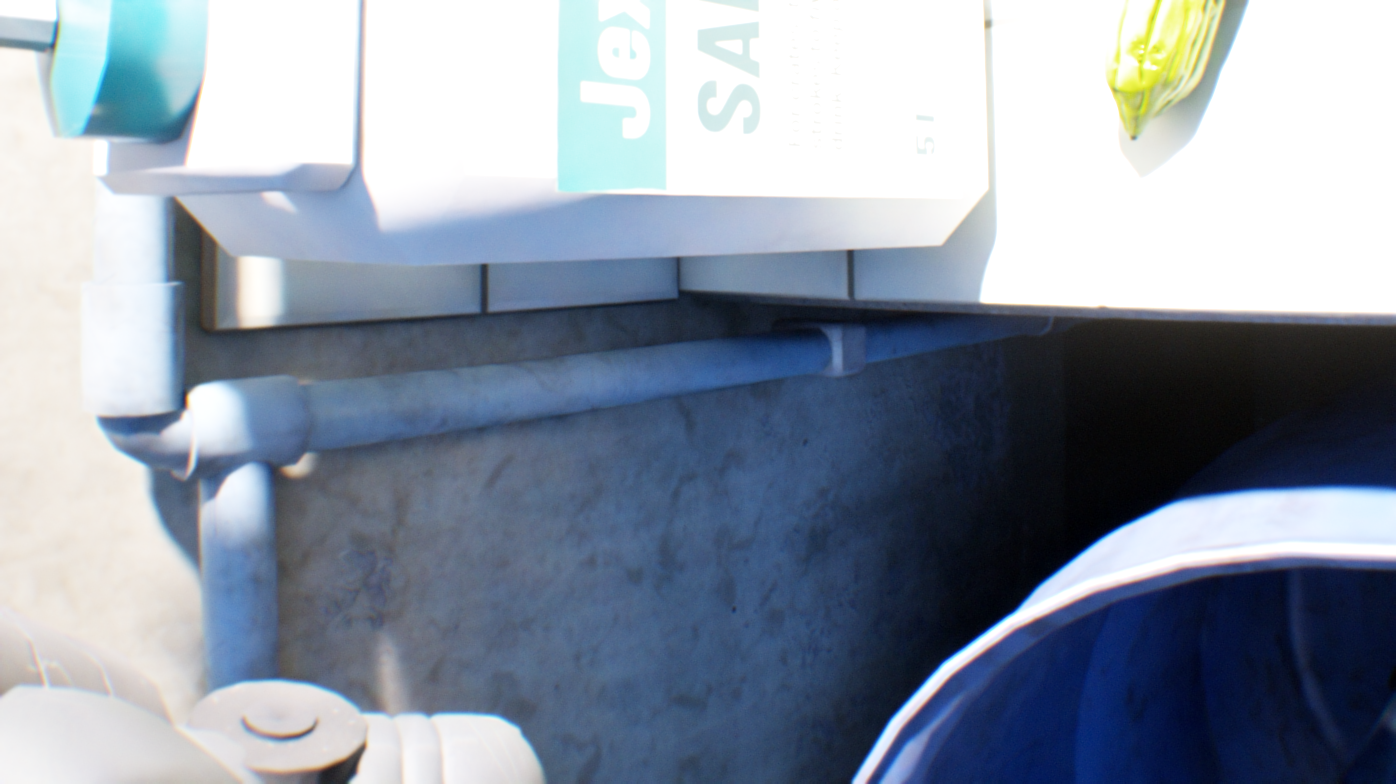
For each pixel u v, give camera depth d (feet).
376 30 0.726
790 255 1.462
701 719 1.602
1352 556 1.027
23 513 0.966
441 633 1.293
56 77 0.703
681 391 1.465
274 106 0.675
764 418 1.752
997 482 2.274
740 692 1.667
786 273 1.464
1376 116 1.017
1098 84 1.203
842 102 1.028
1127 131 1.129
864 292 1.383
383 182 0.721
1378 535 1.126
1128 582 1.204
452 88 0.726
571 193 0.800
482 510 1.352
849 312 1.934
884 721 1.937
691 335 1.645
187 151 0.740
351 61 0.708
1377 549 1.011
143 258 0.959
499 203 0.762
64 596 0.985
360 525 1.228
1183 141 1.138
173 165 0.755
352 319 1.205
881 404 1.987
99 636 1.005
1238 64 1.106
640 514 1.545
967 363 2.212
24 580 0.960
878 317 1.996
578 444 1.473
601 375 1.353
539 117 0.770
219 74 0.713
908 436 2.044
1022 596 2.329
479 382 1.225
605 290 1.480
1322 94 1.051
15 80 0.994
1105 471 2.663
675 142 0.864
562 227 0.822
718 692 1.632
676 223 0.906
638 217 0.869
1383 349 3.290
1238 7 1.109
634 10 0.841
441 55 0.727
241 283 1.114
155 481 1.063
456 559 1.318
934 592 2.079
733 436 1.696
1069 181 1.218
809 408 1.836
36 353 0.990
